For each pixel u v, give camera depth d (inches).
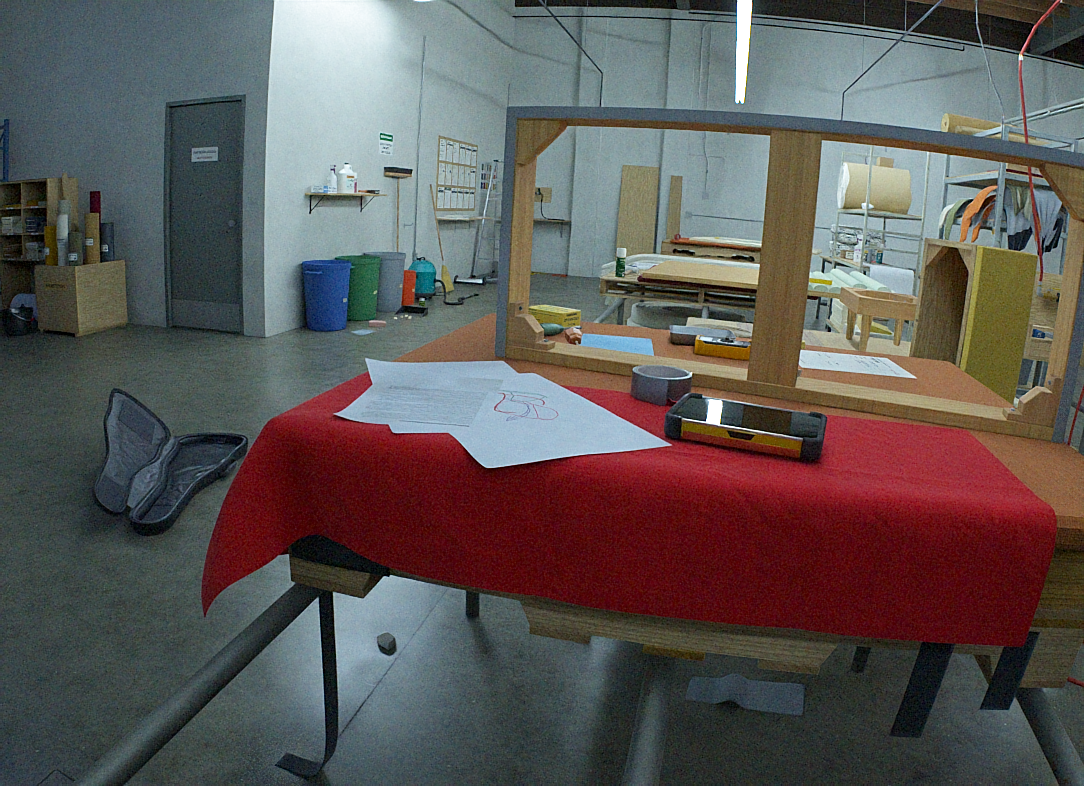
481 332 66.55
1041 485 33.69
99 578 78.29
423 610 81.13
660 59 427.07
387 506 36.51
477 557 35.90
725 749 60.02
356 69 257.74
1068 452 39.55
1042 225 169.37
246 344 214.42
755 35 409.65
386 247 308.06
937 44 382.72
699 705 66.46
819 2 393.10
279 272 229.50
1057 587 31.45
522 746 59.89
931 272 77.67
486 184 430.61
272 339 223.65
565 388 48.27
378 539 37.25
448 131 359.68
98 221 216.30
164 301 233.42
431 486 35.73
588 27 427.73
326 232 256.22
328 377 181.49
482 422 39.71
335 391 43.68
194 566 84.80
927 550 30.80
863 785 54.27
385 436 36.67
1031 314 117.01
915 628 31.69
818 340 109.05
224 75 208.52
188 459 117.26
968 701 64.68
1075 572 31.04
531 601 38.59
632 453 36.35
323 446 36.96
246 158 213.28
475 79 387.25
